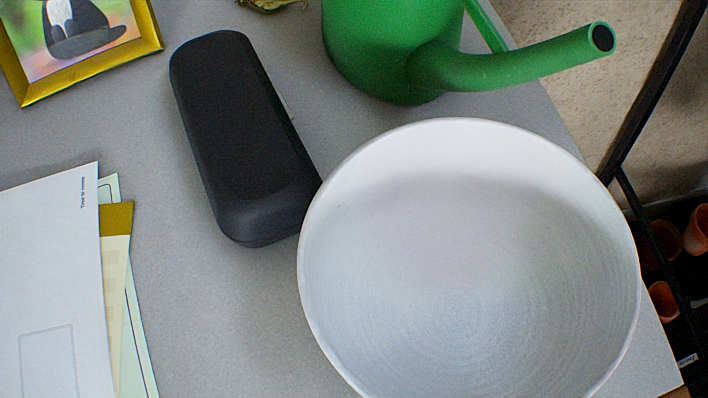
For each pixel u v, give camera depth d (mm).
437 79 292
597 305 236
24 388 244
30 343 259
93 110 359
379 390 222
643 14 648
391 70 331
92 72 369
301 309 280
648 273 1091
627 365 258
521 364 247
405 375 245
